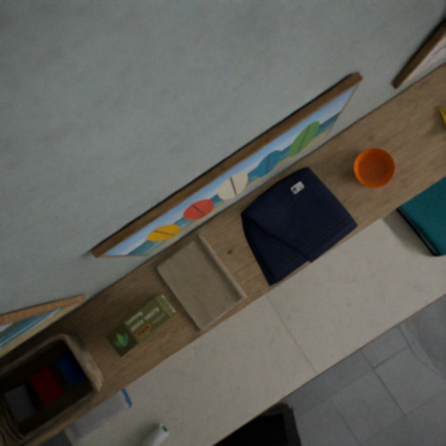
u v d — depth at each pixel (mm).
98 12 251
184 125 493
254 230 1354
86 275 971
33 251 582
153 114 417
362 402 2808
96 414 1914
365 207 1341
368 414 2803
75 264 804
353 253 1971
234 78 458
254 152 752
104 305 1375
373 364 2815
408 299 1947
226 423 1969
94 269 963
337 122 1151
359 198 1343
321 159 1356
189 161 637
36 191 417
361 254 1968
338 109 862
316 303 1970
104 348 1368
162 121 445
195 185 754
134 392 2000
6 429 1325
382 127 1350
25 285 723
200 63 381
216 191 869
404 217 1948
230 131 625
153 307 1260
